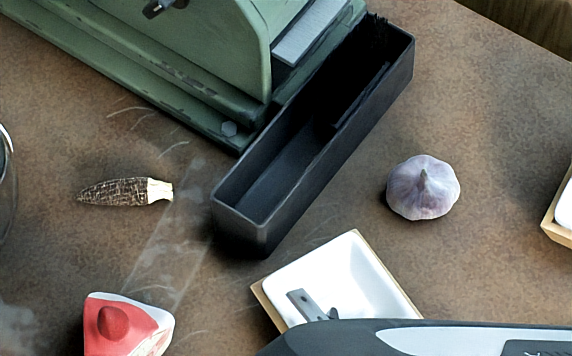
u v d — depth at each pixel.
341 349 0.415
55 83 1.262
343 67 1.154
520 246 1.164
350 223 1.180
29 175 1.213
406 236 1.172
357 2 1.283
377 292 1.106
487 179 1.197
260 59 1.148
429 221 1.178
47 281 1.161
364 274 1.114
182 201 1.196
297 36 1.164
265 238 1.133
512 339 0.449
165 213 1.190
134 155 1.221
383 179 1.201
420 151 1.214
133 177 1.188
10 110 1.249
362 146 1.218
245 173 1.168
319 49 1.230
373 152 1.215
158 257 1.169
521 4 1.501
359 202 1.190
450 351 0.430
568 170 1.158
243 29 1.128
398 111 1.235
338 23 1.244
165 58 1.230
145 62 1.241
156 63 1.231
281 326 1.093
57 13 1.278
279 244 1.172
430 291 1.145
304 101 1.200
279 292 1.103
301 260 1.108
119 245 1.176
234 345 1.126
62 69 1.270
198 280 1.157
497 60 1.260
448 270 1.154
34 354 1.127
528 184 1.194
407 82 1.241
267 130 1.161
